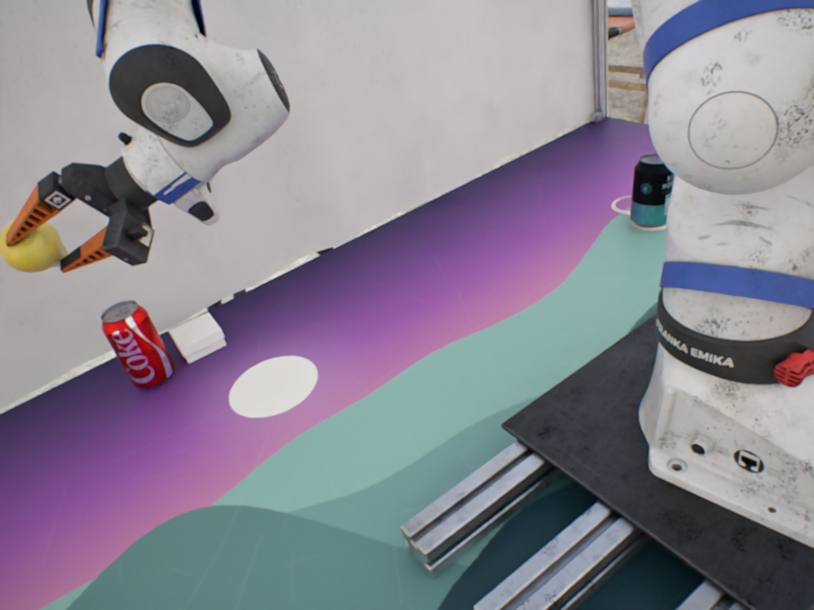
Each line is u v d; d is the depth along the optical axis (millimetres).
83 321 961
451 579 571
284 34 953
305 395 821
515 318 870
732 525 511
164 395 880
